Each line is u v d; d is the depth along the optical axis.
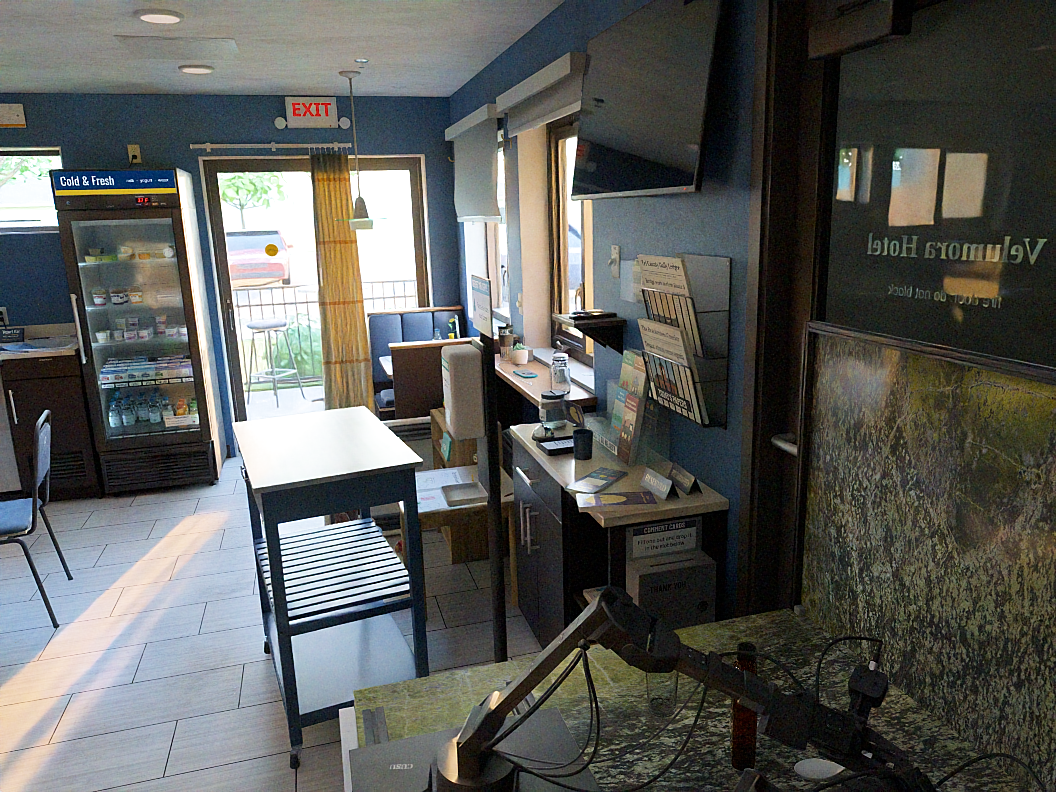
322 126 5.207
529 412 4.158
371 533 2.927
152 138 4.985
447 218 5.618
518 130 3.705
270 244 5.442
